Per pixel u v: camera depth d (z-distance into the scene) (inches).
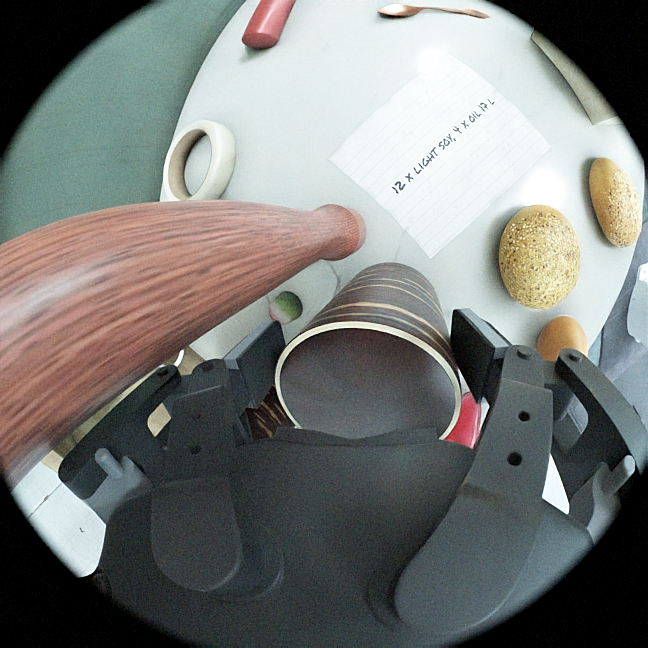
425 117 3.98
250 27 2.51
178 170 7.02
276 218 2.35
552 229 2.94
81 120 2.12
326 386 3.31
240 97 5.24
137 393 2.03
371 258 6.32
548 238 3.05
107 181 5.26
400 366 2.72
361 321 2.68
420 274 5.67
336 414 3.49
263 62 4.27
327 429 3.74
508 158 3.51
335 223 4.37
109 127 3.60
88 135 2.94
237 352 2.94
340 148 5.24
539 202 3.59
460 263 5.37
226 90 5.18
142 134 5.34
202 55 4.15
